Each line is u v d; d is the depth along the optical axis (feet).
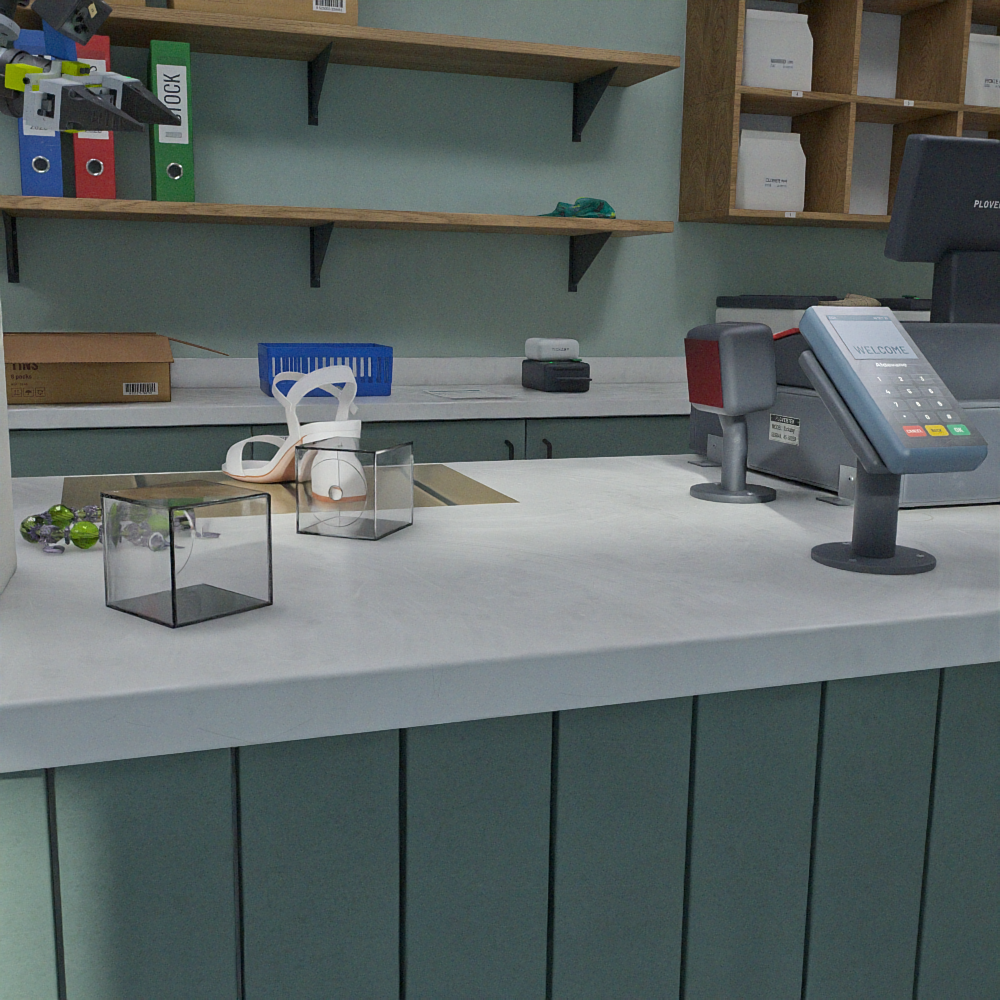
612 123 9.834
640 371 10.252
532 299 9.865
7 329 8.549
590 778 2.483
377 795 2.325
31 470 7.331
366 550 3.071
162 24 7.756
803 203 9.846
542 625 2.393
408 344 9.574
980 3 10.077
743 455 3.943
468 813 2.400
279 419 7.756
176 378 8.950
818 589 2.726
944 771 2.810
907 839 2.808
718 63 9.403
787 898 2.716
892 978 2.869
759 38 9.467
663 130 9.999
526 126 9.591
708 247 10.331
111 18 7.607
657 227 9.097
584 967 2.560
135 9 7.602
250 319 9.117
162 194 7.873
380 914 2.372
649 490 4.101
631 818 2.535
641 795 2.533
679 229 10.208
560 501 3.853
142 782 2.162
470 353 9.764
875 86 10.584
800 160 9.779
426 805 2.365
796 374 4.274
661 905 2.601
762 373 3.797
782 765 2.646
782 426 4.304
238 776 2.237
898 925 2.846
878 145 10.700
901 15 10.538
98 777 2.133
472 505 3.755
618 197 9.966
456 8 9.236
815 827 2.720
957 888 2.890
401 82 9.192
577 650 2.238
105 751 1.966
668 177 10.089
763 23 9.534
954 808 2.841
